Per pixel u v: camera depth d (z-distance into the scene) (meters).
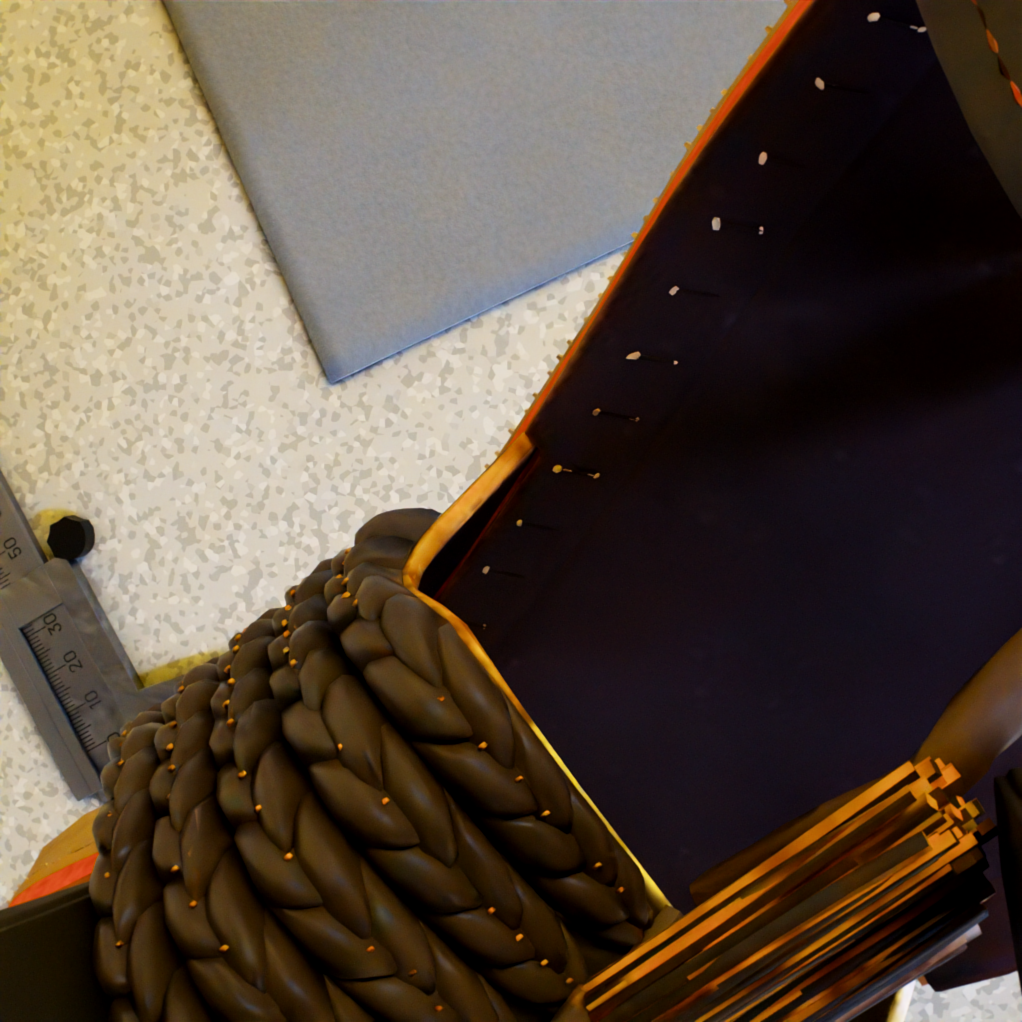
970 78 0.100
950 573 0.155
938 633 0.160
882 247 0.137
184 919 0.121
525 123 0.370
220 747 0.130
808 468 0.152
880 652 0.163
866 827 0.110
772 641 0.166
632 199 0.367
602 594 0.168
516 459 0.158
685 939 0.117
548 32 0.367
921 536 0.153
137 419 0.397
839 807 0.126
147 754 0.140
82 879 0.215
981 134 0.099
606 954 0.134
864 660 0.164
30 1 0.394
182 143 0.389
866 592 0.159
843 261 0.138
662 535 0.162
